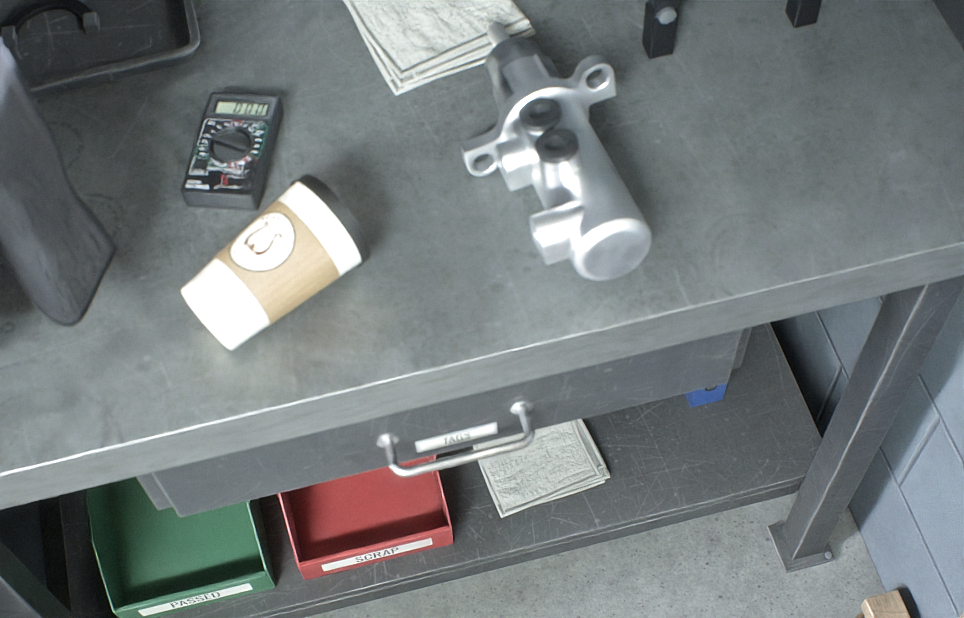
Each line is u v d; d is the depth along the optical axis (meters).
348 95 1.211
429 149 1.173
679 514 1.737
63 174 0.948
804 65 1.196
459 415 1.159
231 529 1.739
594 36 1.230
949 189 1.116
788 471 1.735
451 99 1.201
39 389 1.071
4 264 1.044
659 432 1.777
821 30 1.217
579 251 1.012
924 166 1.130
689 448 1.762
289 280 1.037
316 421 1.086
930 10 1.222
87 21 1.263
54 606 1.457
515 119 1.100
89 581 1.719
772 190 1.126
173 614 1.689
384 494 1.751
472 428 1.186
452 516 1.734
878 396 1.427
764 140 1.154
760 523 1.915
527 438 1.153
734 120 1.168
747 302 1.089
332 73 1.227
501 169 1.095
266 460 1.144
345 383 1.056
